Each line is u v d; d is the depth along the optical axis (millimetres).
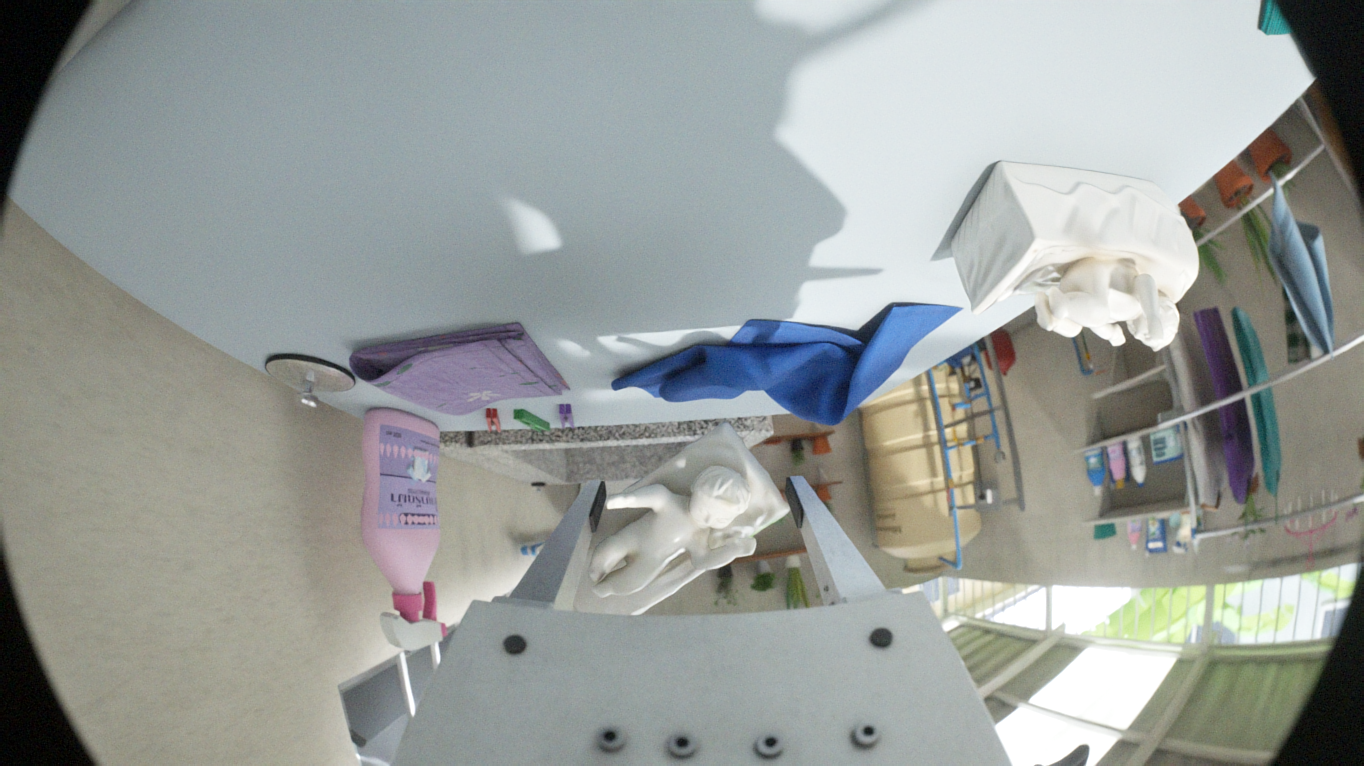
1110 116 79
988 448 2698
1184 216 773
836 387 303
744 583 2997
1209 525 828
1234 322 496
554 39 77
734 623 101
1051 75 74
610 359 293
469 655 86
